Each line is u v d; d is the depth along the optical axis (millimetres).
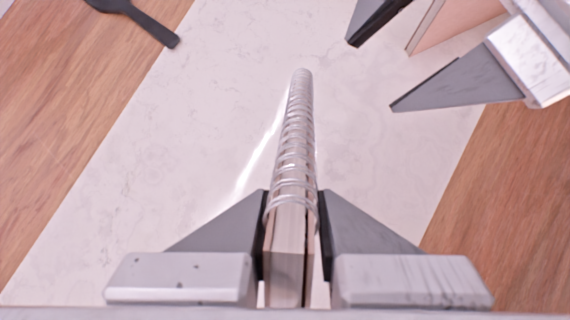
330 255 80
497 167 357
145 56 415
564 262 333
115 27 427
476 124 367
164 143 389
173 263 65
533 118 364
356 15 129
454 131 367
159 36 404
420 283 60
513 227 343
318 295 343
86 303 358
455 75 109
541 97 92
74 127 402
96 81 413
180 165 382
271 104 389
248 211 91
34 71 422
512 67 95
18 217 385
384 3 122
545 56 91
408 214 352
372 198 358
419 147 366
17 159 399
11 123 410
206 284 60
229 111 391
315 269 348
